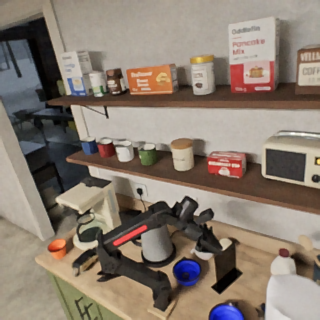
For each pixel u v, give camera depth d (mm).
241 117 1084
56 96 7686
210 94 944
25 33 6785
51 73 7480
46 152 3537
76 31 1412
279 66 927
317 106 688
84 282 1273
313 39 840
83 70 1298
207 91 957
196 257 1307
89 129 1702
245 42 821
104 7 1245
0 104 2489
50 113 5405
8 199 3199
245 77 864
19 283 2532
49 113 5421
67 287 1457
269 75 824
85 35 1387
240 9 923
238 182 1008
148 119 1378
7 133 2571
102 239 903
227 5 941
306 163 860
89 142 1482
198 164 1196
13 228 3389
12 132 2607
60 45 1512
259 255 1259
